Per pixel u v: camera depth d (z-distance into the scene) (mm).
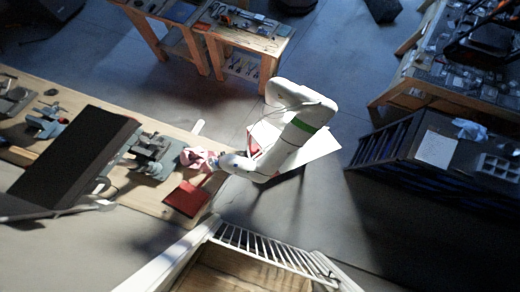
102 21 2678
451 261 2207
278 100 885
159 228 1152
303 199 2275
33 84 1483
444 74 1862
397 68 2767
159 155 1145
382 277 2074
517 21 2052
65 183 704
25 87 1474
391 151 1690
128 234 932
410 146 1473
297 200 2269
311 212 2246
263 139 1459
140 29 2071
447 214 2328
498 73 1917
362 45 2826
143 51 2606
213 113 2458
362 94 2639
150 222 1196
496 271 2209
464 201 2022
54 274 536
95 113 769
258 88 2407
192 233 1233
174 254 871
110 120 766
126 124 773
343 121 2532
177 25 1727
